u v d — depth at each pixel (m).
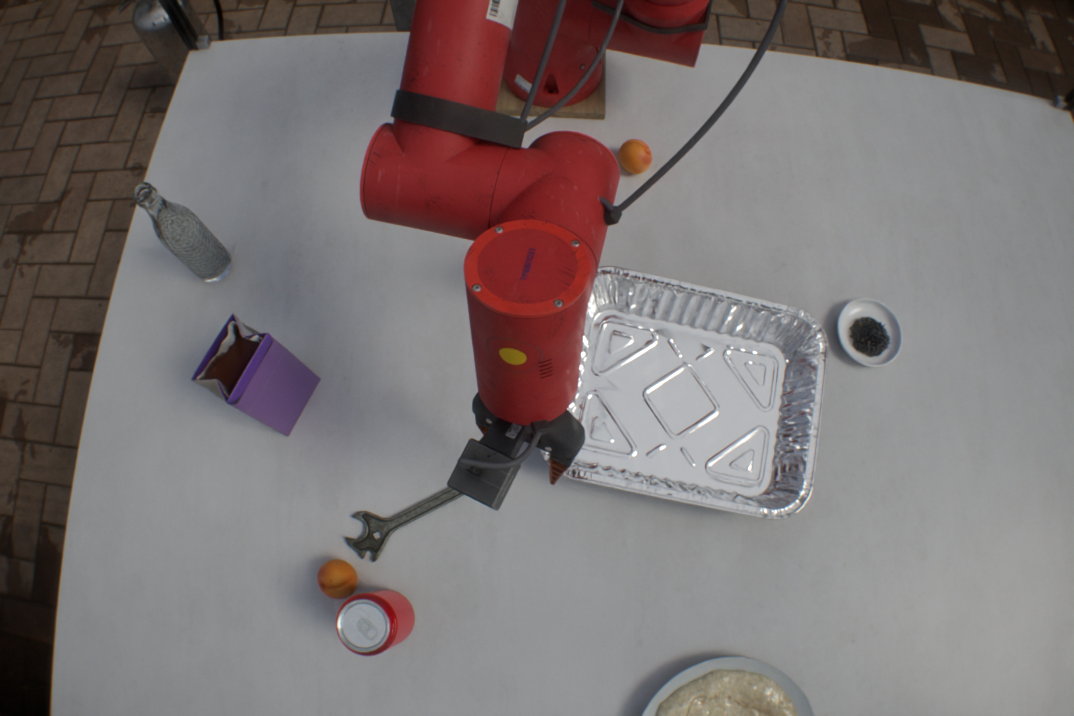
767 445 0.818
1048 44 2.090
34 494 1.562
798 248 0.903
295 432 0.821
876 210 0.924
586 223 0.463
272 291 0.880
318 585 0.764
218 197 0.926
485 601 0.762
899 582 0.764
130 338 0.858
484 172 0.478
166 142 0.959
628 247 0.900
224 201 0.924
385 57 1.003
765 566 0.773
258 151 0.950
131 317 0.868
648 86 0.985
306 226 0.910
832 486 0.803
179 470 0.804
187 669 0.726
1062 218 0.930
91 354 1.687
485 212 0.484
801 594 0.762
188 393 0.835
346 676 0.731
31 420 1.626
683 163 0.942
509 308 0.400
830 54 2.014
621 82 0.987
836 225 0.915
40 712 1.380
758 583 0.767
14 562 1.503
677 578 0.770
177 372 0.844
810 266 0.894
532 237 0.433
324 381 0.842
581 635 0.750
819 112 0.977
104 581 0.756
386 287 0.881
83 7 2.118
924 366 0.851
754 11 2.064
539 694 0.728
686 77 0.992
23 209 1.837
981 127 0.980
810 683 0.729
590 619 0.756
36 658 1.425
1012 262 0.902
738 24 2.044
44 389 1.654
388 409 0.831
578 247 0.429
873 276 0.891
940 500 0.795
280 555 0.774
